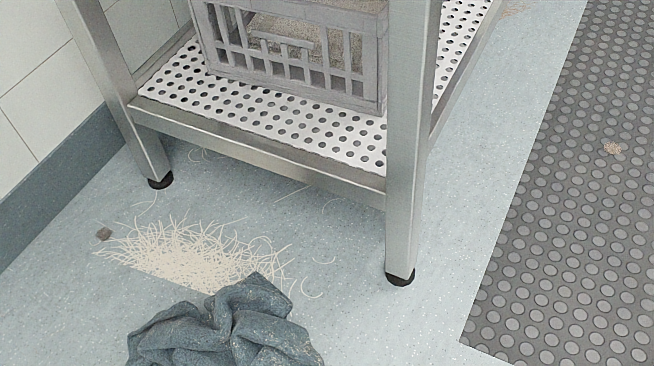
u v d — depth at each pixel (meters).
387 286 0.884
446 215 0.961
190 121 0.848
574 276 0.867
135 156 0.988
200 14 0.820
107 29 0.800
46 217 1.000
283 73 0.890
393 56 0.550
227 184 1.040
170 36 1.153
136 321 0.877
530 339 0.809
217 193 1.028
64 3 0.745
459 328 0.832
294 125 0.827
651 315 0.819
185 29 0.970
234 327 0.804
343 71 0.787
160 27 1.118
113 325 0.876
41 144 0.948
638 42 1.201
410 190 0.693
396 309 0.859
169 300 0.896
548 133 1.058
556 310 0.834
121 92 0.865
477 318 0.837
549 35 1.245
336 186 0.774
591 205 0.947
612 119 1.067
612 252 0.888
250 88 0.885
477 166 1.024
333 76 0.877
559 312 0.832
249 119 0.841
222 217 0.993
